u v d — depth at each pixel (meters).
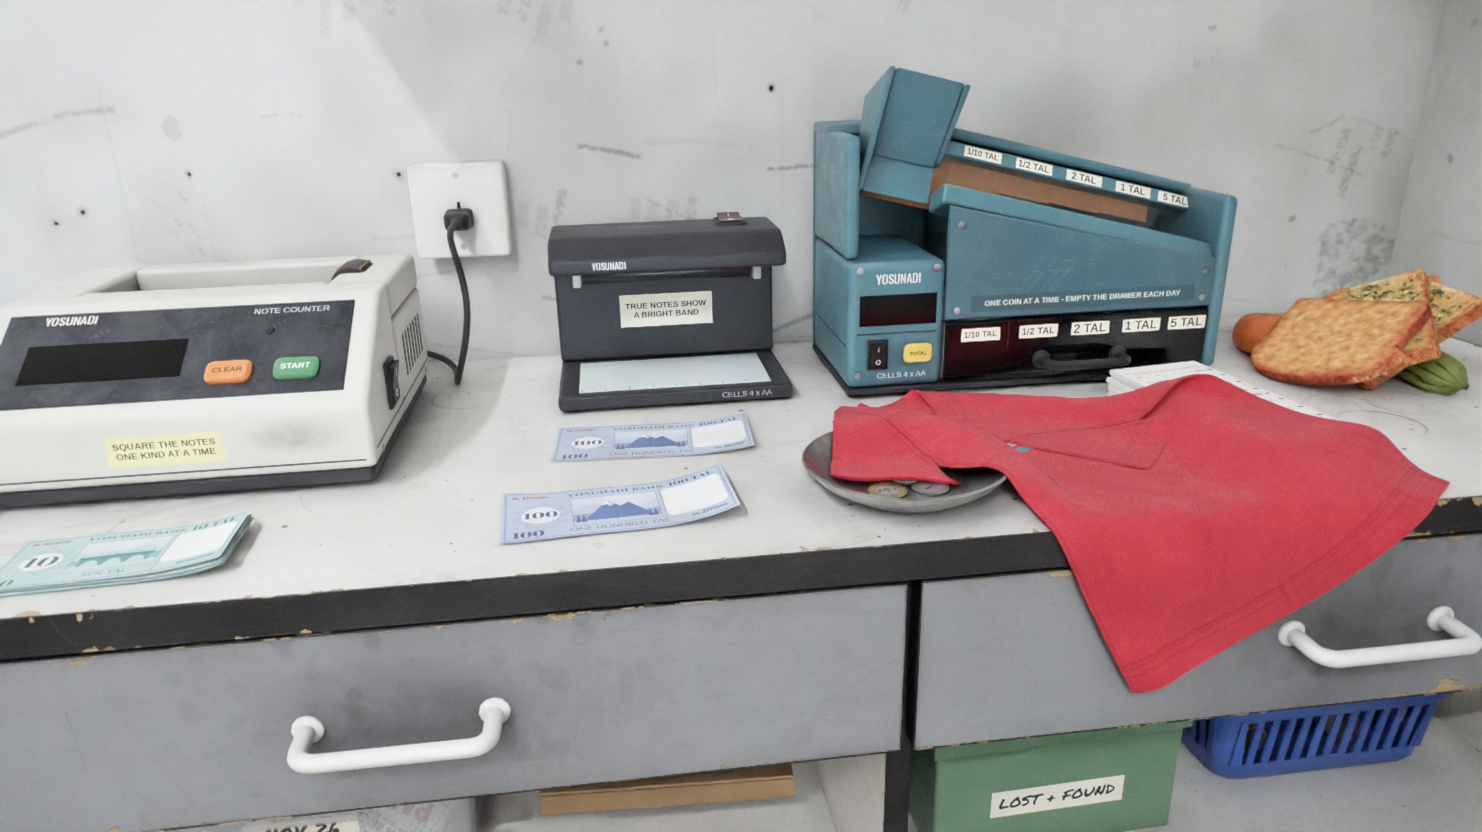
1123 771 0.854
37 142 0.896
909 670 0.658
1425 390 0.842
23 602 0.563
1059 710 0.667
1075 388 0.872
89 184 0.913
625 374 0.885
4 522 0.664
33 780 0.586
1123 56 0.995
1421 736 0.939
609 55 0.933
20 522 0.663
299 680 0.586
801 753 0.651
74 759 0.584
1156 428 0.741
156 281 0.836
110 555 0.603
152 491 0.684
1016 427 0.771
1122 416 0.765
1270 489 0.641
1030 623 0.640
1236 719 0.898
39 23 0.864
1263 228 1.078
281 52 0.896
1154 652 0.638
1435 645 0.643
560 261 0.820
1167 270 0.852
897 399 0.856
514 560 0.596
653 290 0.914
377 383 0.713
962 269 0.828
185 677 0.576
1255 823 0.885
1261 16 0.999
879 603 0.620
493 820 0.911
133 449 0.669
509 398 0.884
